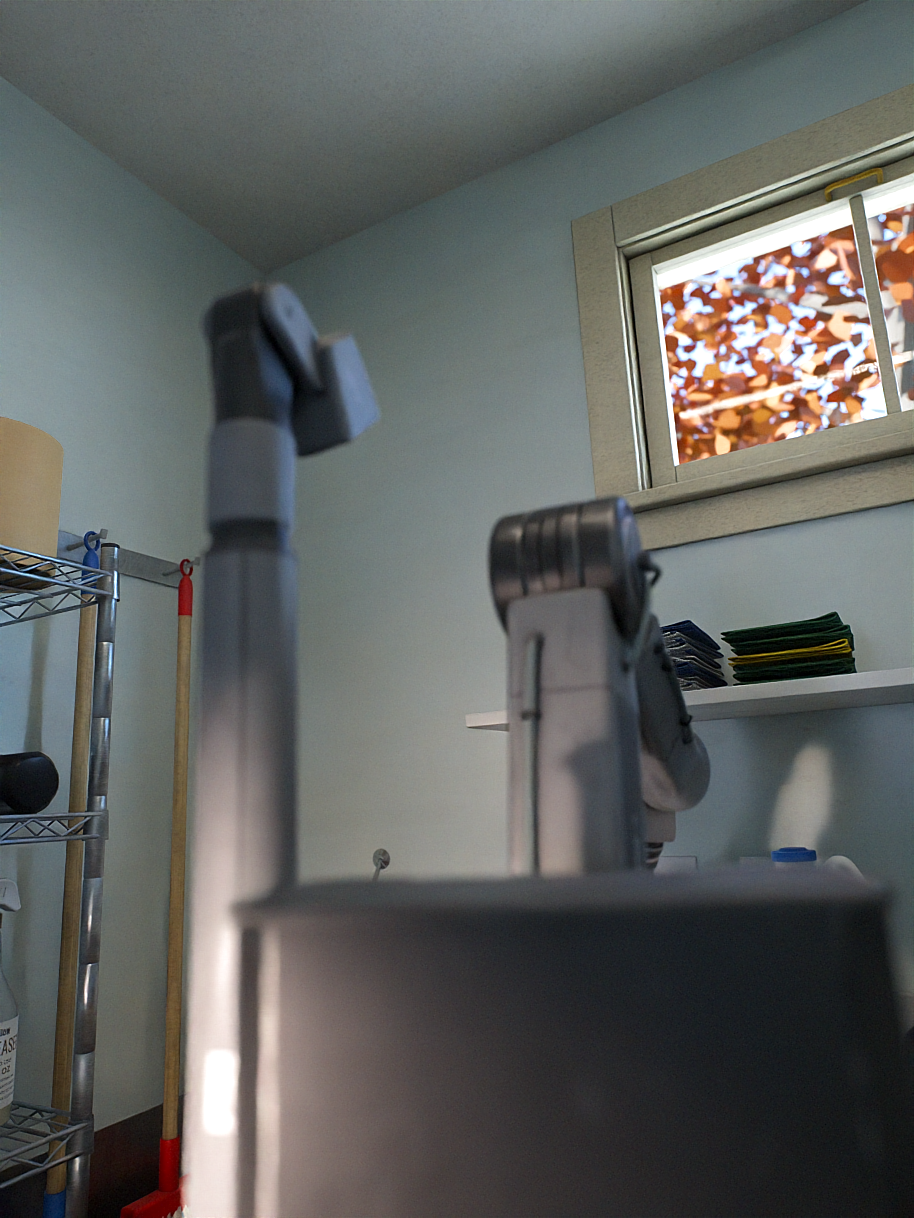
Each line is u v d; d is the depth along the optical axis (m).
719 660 1.352
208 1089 0.378
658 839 0.810
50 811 1.355
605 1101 0.237
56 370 1.494
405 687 1.647
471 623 1.597
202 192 1.787
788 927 0.239
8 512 1.082
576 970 0.246
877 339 1.349
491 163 1.745
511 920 0.253
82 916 1.036
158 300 1.740
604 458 1.498
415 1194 0.241
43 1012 1.293
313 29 1.426
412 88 1.553
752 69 1.507
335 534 1.808
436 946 0.255
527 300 1.664
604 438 1.505
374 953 0.258
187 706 1.534
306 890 0.309
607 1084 0.238
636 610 0.559
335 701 1.728
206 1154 0.373
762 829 1.275
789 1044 0.232
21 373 1.431
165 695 1.597
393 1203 0.242
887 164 1.389
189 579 1.589
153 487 1.650
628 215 1.562
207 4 1.373
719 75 1.539
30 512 1.108
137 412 1.644
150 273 1.732
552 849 0.491
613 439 1.496
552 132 1.671
